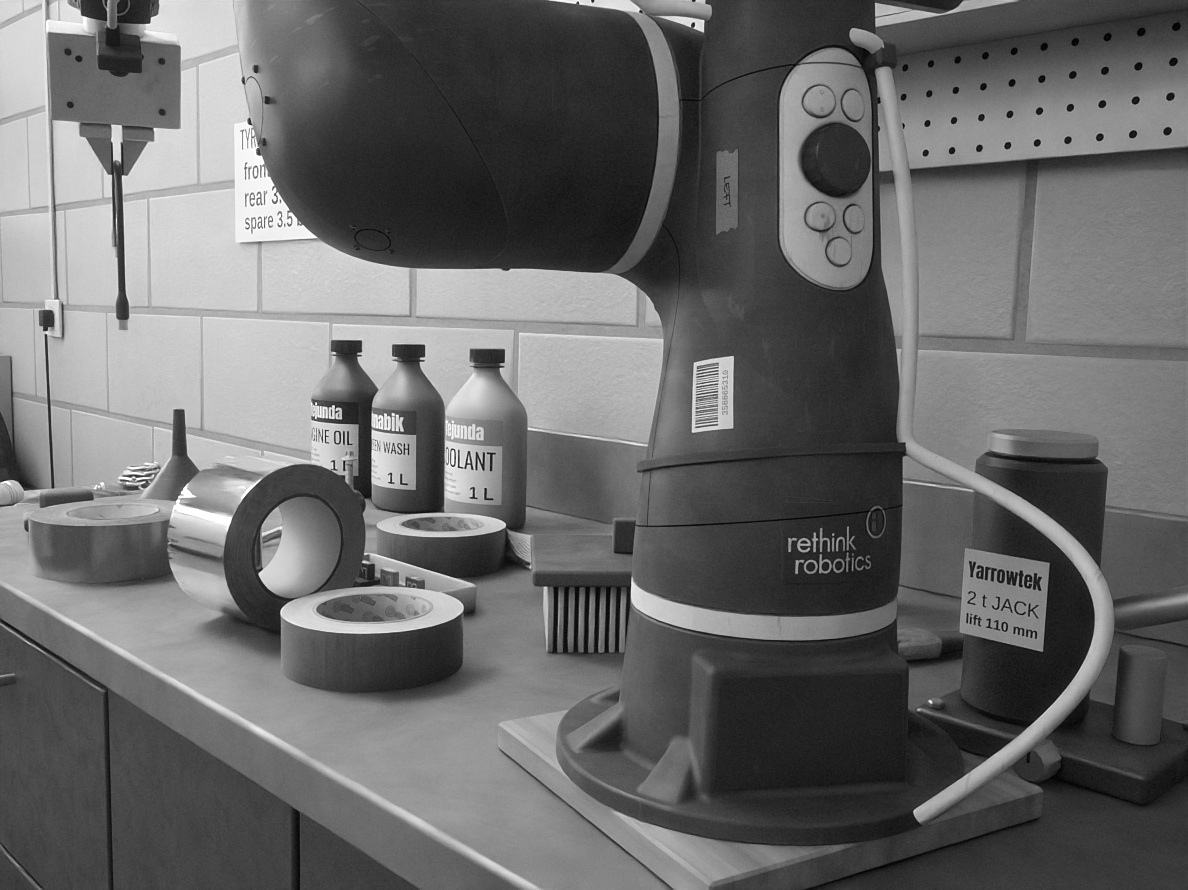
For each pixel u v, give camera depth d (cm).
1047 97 91.3
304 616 74.6
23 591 93.9
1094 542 62.9
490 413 123.8
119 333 234.6
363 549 89.2
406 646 72.1
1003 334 98.0
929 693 74.5
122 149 112.4
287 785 62.5
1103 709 66.9
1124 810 57.2
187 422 214.3
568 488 136.0
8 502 182.2
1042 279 95.1
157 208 217.8
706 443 52.5
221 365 203.0
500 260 56.1
